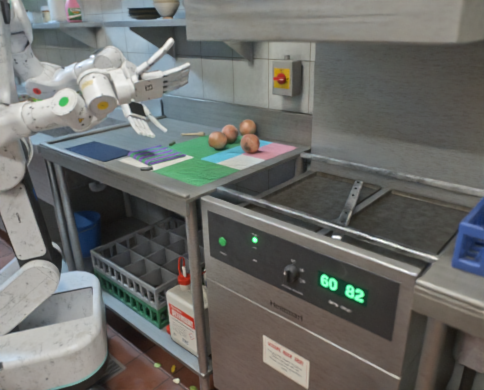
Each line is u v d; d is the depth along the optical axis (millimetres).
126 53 2334
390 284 881
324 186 1521
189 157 1577
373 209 1329
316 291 1030
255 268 1158
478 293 769
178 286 1624
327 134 1550
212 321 1394
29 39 1429
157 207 2618
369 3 728
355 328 986
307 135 1667
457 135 1250
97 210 2662
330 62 1452
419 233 1176
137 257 1957
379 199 1382
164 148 1639
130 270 1872
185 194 1208
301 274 1047
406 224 1228
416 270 850
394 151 1397
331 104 1500
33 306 1444
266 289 1158
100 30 2433
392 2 702
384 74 1339
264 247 1107
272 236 1074
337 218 1259
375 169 1405
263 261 1127
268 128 1790
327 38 801
